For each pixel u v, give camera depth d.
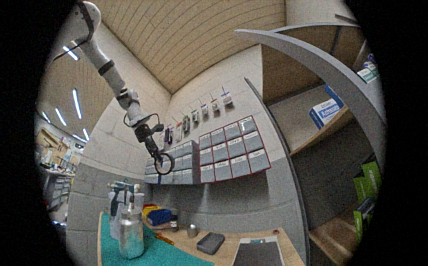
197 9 0.535
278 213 0.241
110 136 0.458
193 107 0.894
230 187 0.409
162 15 0.504
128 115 0.251
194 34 0.784
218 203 0.399
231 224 0.318
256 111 0.507
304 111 0.326
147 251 0.137
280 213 0.236
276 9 0.419
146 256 0.114
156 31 0.635
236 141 0.358
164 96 1.313
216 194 0.427
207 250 0.180
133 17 0.381
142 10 0.368
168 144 0.864
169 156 0.309
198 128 0.715
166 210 0.509
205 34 0.801
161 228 0.315
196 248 0.205
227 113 0.626
